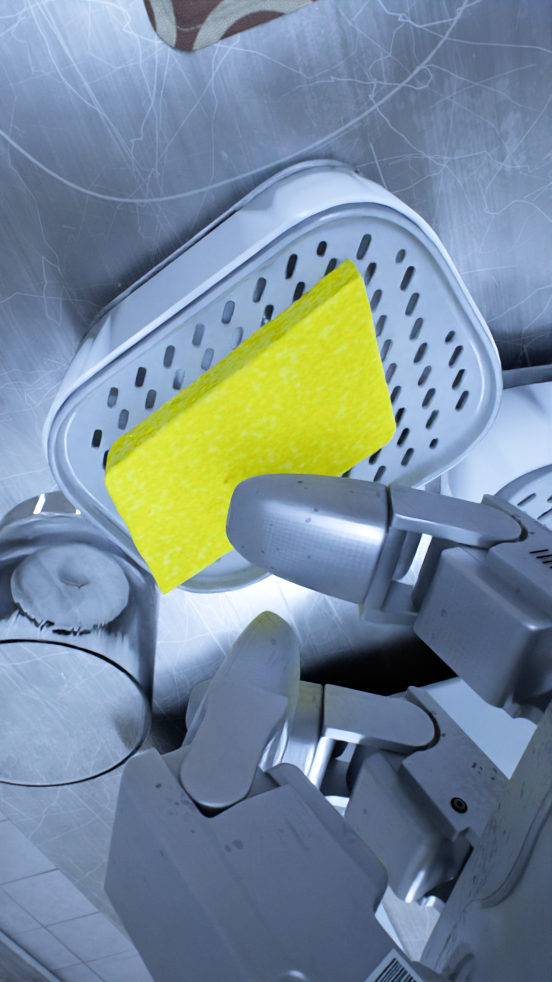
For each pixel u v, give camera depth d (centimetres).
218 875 8.8
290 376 18.2
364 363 18.2
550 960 7.0
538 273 27.5
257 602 35.8
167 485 19.7
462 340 20.1
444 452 22.1
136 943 10.1
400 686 40.6
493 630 11.8
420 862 13.8
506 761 32.8
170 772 10.0
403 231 18.1
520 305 28.1
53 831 45.1
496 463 24.0
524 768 10.3
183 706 39.6
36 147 23.3
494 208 25.9
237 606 35.8
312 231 17.9
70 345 27.2
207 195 24.7
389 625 37.6
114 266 25.7
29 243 25.0
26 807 43.4
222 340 19.4
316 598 36.0
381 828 14.7
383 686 40.4
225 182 24.5
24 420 28.8
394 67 23.0
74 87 22.5
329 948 8.3
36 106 22.7
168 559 21.2
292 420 18.9
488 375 20.7
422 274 18.9
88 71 22.3
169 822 9.3
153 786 9.7
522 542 13.0
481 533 12.9
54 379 27.9
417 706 16.5
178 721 40.3
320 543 13.2
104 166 23.8
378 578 13.5
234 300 18.8
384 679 40.1
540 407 25.4
